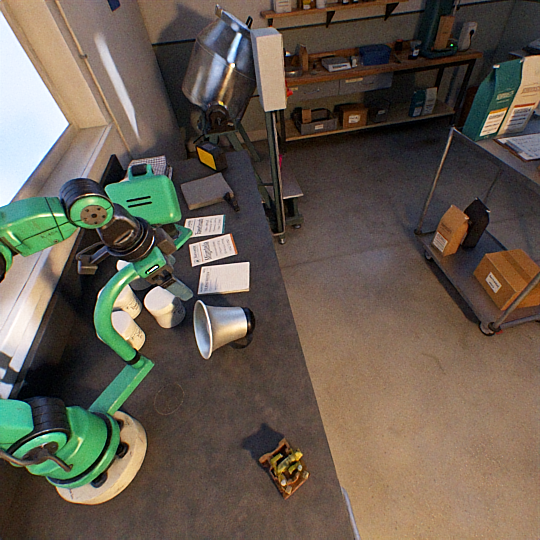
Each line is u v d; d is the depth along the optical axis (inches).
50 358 27.25
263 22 108.25
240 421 23.77
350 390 59.10
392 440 52.66
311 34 114.13
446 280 76.32
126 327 26.65
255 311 31.00
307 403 24.41
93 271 14.45
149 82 90.54
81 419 18.48
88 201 11.12
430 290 74.50
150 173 17.49
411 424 54.21
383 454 51.30
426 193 102.54
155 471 21.78
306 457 21.79
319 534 18.90
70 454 17.26
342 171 115.70
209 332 25.63
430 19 109.16
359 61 114.80
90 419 18.81
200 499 20.49
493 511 45.49
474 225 70.12
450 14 108.85
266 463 21.36
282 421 23.58
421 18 118.83
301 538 18.82
